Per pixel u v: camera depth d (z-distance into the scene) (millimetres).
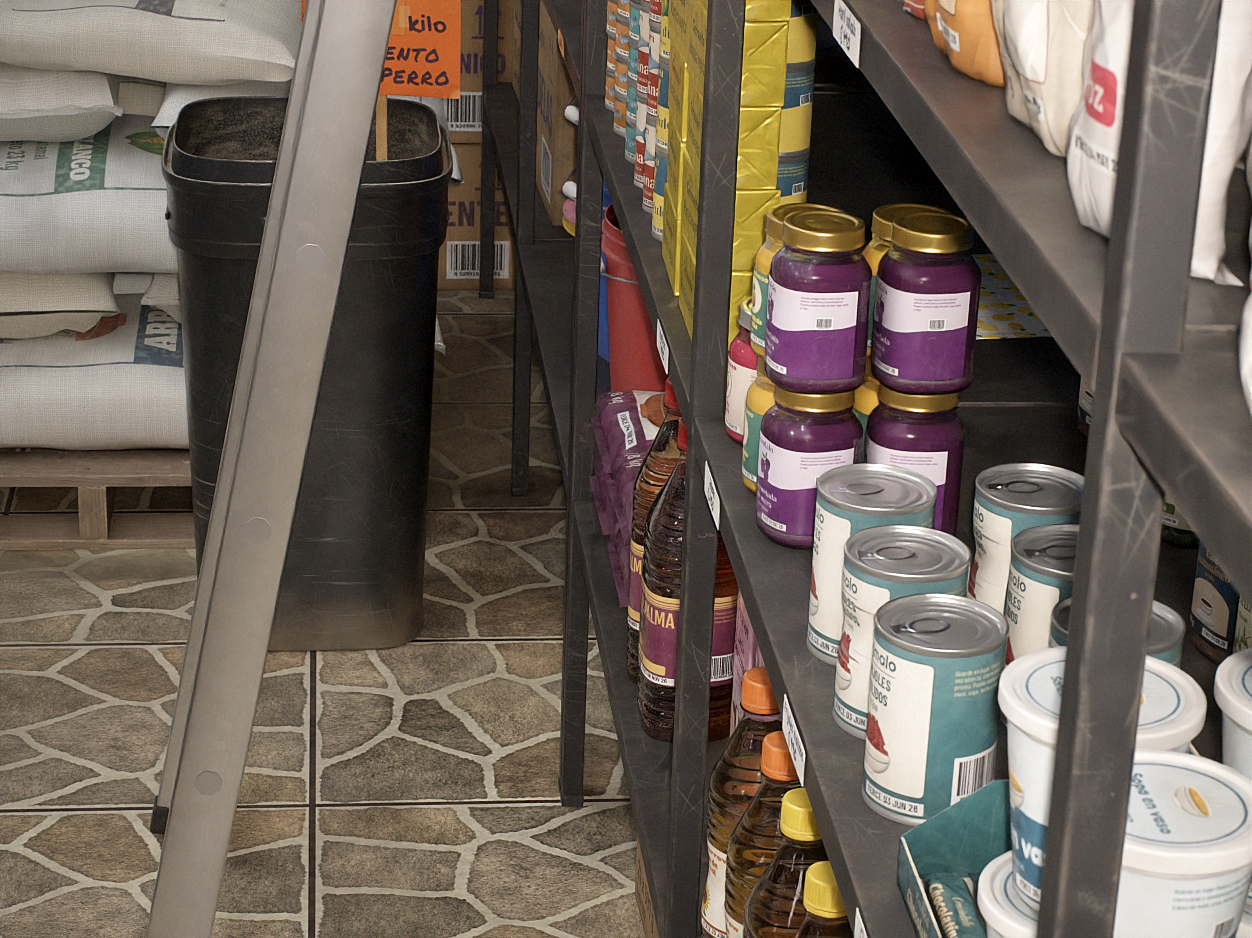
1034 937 1259
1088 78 1114
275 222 2979
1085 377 1034
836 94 3075
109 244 3899
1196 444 907
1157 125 960
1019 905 1283
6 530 4022
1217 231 1068
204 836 2822
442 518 4157
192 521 4076
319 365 2643
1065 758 1061
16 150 3997
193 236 3480
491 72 4948
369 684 3641
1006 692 1248
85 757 3430
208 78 3904
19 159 3964
